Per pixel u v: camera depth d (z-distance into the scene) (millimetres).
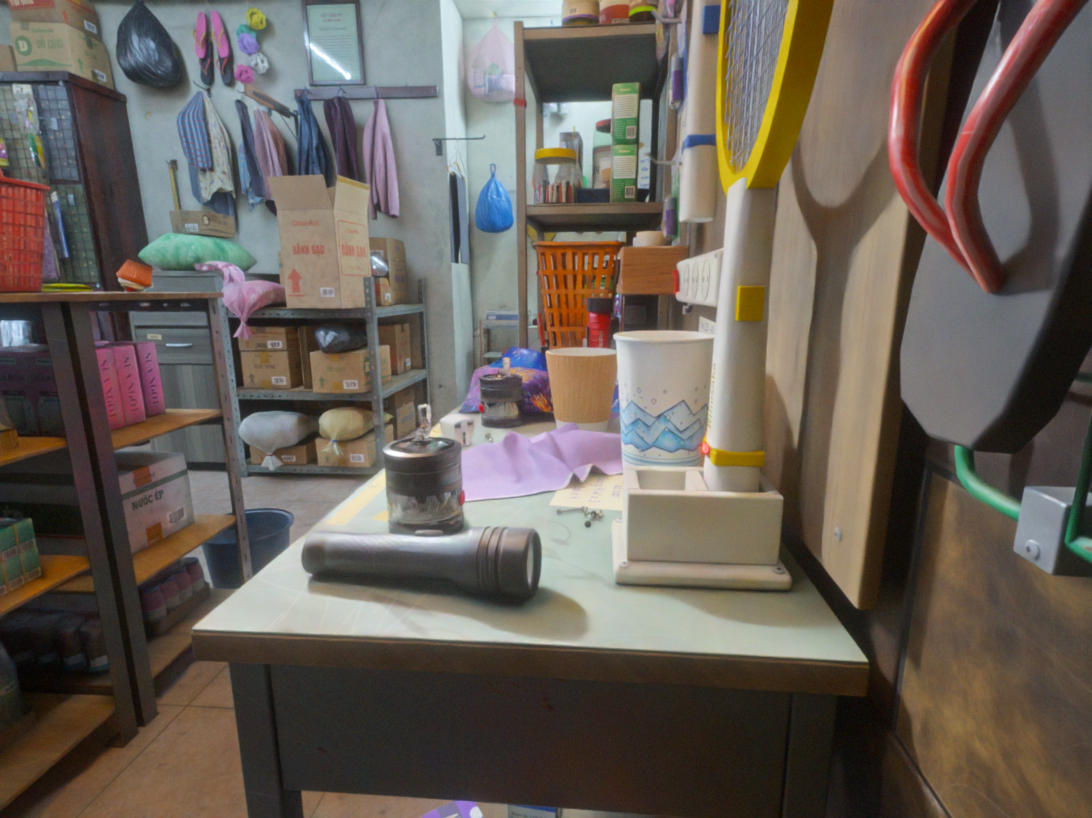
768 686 323
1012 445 166
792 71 285
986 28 251
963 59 266
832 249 347
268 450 2977
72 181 3381
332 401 3511
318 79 3509
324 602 375
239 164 3511
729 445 391
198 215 3177
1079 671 198
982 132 138
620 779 361
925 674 287
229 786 1203
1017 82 132
